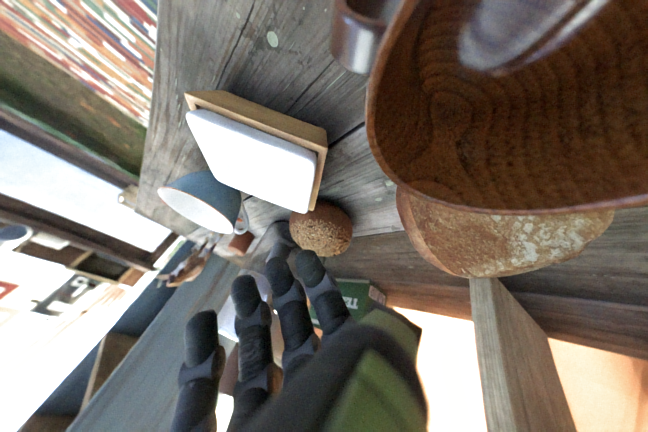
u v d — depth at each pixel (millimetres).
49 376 1966
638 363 384
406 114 97
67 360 2072
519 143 98
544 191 84
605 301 258
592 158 81
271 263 118
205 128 189
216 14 157
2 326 1891
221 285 929
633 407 369
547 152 90
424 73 117
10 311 1918
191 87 215
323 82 164
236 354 663
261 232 474
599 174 78
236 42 166
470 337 498
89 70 1410
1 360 1920
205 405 86
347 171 228
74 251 2099
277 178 238
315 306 104
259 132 176
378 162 88
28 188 2130
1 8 1298
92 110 1751
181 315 828
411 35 68
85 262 2031
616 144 78
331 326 95
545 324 341
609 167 77
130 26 1073
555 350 418
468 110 120
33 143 2034
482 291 266
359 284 480
